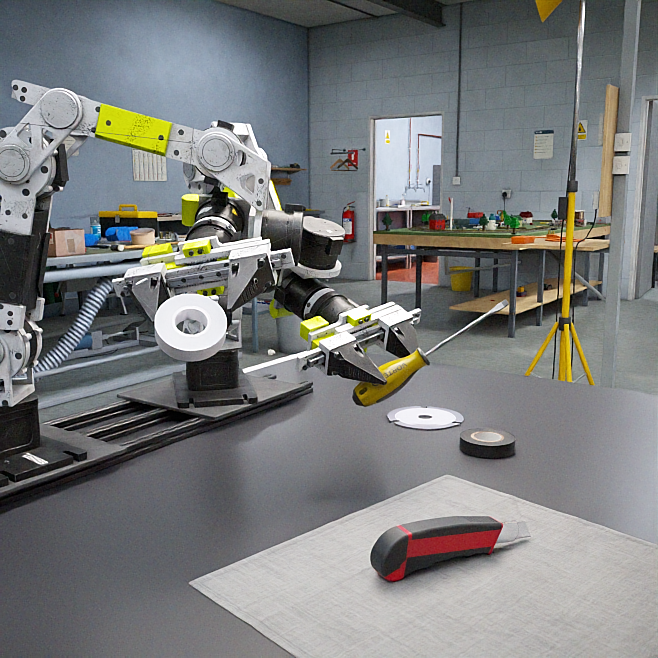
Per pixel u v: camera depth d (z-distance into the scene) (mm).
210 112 8227
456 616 635
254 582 693
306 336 915
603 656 580
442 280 8919
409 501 873
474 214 7543
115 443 1083
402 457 1021
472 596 667
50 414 3830
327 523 818
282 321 5199
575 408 1247
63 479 932
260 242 802
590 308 7201
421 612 641
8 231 874
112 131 854
